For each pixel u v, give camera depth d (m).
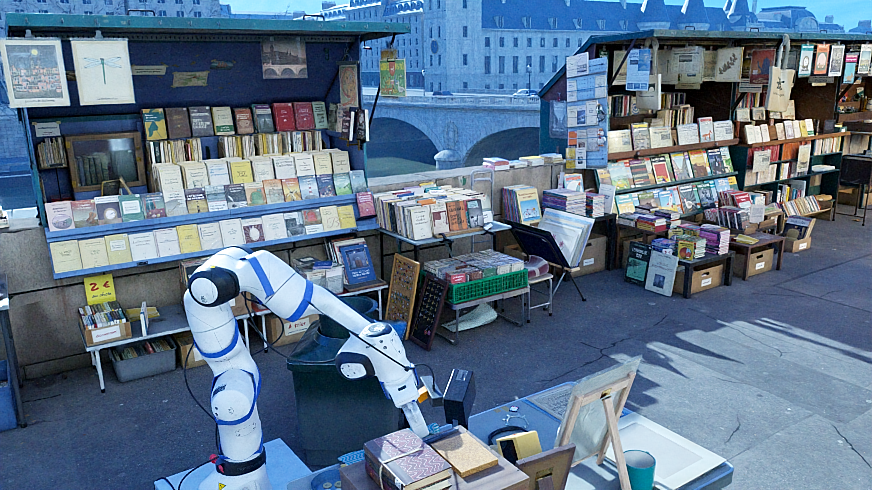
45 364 3.897
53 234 3.614
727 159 6.836
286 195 4.333
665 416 3.350
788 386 3.640
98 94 3.098
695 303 4.918
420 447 1.301
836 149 7.793
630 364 1.569
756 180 7.054
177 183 4.090
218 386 1.694
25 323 3.807
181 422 3.366
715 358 3.998
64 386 3.772
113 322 3.640
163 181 4.048
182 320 3.944
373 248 4.965
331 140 5.059
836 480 2.818
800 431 3.195
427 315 4.241
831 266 5.750
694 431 3.210
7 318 3.654
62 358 3.947
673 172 6.367
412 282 4.308
